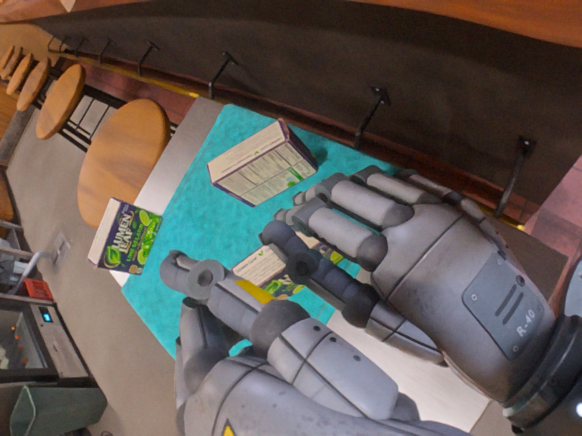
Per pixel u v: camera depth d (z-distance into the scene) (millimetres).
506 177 801
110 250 368
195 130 455
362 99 924
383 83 770
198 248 383
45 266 2015
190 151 447
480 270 127
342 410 75
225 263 358
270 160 293
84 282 1712
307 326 98
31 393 1093
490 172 840
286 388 82
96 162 732
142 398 1283
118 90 2179
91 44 2363
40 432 1083
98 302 1600
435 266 128
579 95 392
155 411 1230
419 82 672
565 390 93
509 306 119
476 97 589
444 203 152
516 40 390
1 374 1077
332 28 666
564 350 99
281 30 792
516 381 111
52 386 1284
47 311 1689
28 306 1586
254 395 81
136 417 1269
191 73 1703
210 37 1077
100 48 2342
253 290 114
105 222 370
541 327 116
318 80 969
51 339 1505
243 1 739
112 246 369
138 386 1312
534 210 810
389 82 749
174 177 447
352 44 685
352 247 146
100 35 1883
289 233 164
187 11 949
